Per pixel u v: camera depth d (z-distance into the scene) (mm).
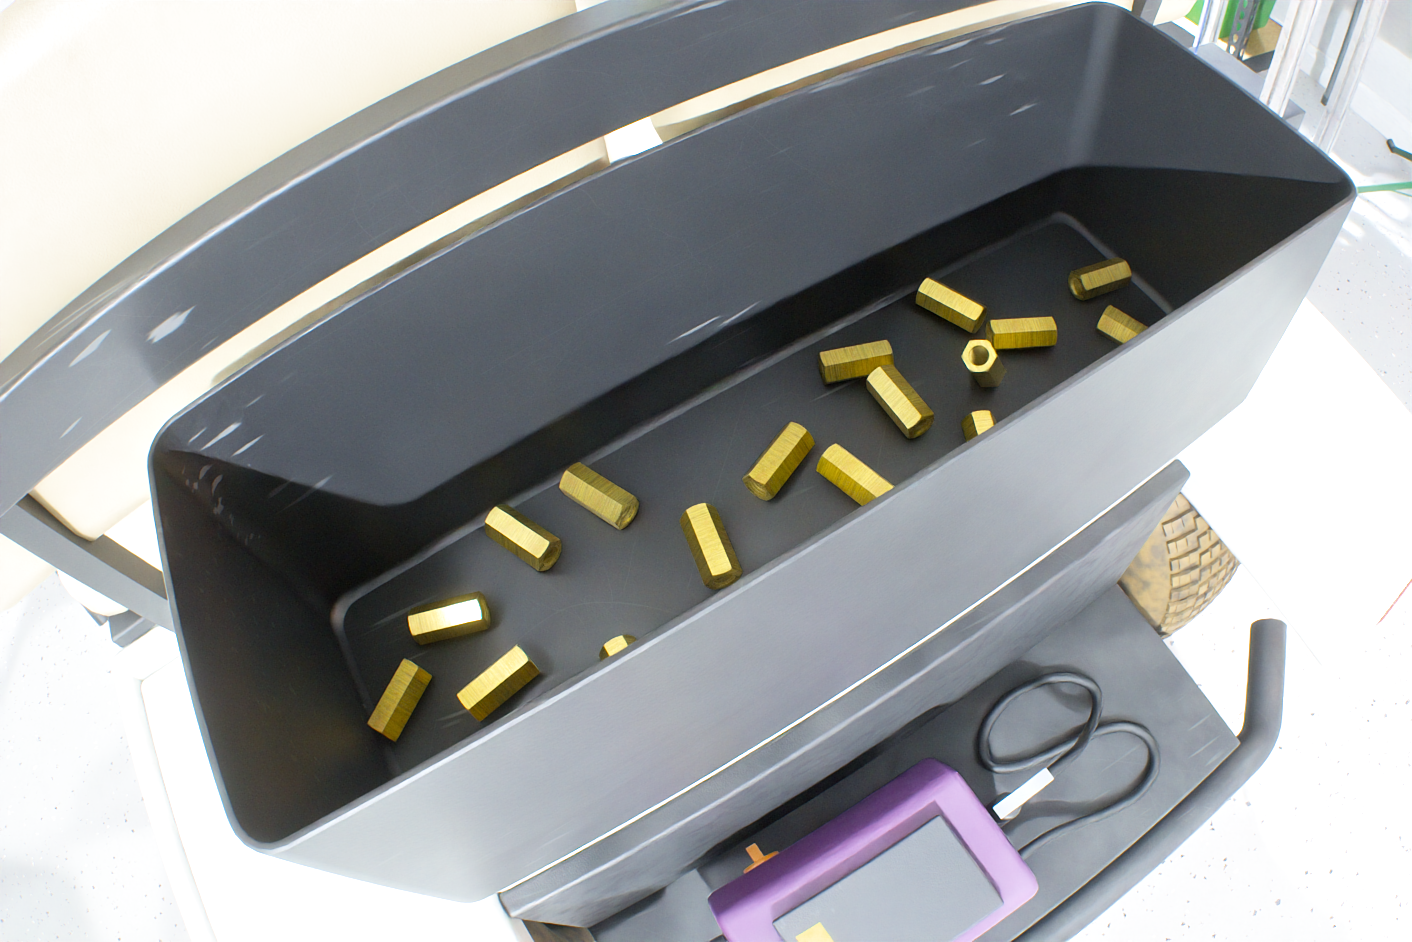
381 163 328
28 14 191
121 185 274
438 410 429
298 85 300
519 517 497
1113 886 719
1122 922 969
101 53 223
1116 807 724
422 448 443
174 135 276
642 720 314
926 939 567
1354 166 1708
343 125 322
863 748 693
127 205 283
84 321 281
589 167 437
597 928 708
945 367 553
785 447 507
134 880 1016
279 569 428
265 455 376
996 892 581
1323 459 646
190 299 312
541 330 431
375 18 298
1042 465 353
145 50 238
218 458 358
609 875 559
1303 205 412
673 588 488
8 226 241
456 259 365
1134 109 496
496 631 479
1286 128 392
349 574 481
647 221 415
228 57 268
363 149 317
